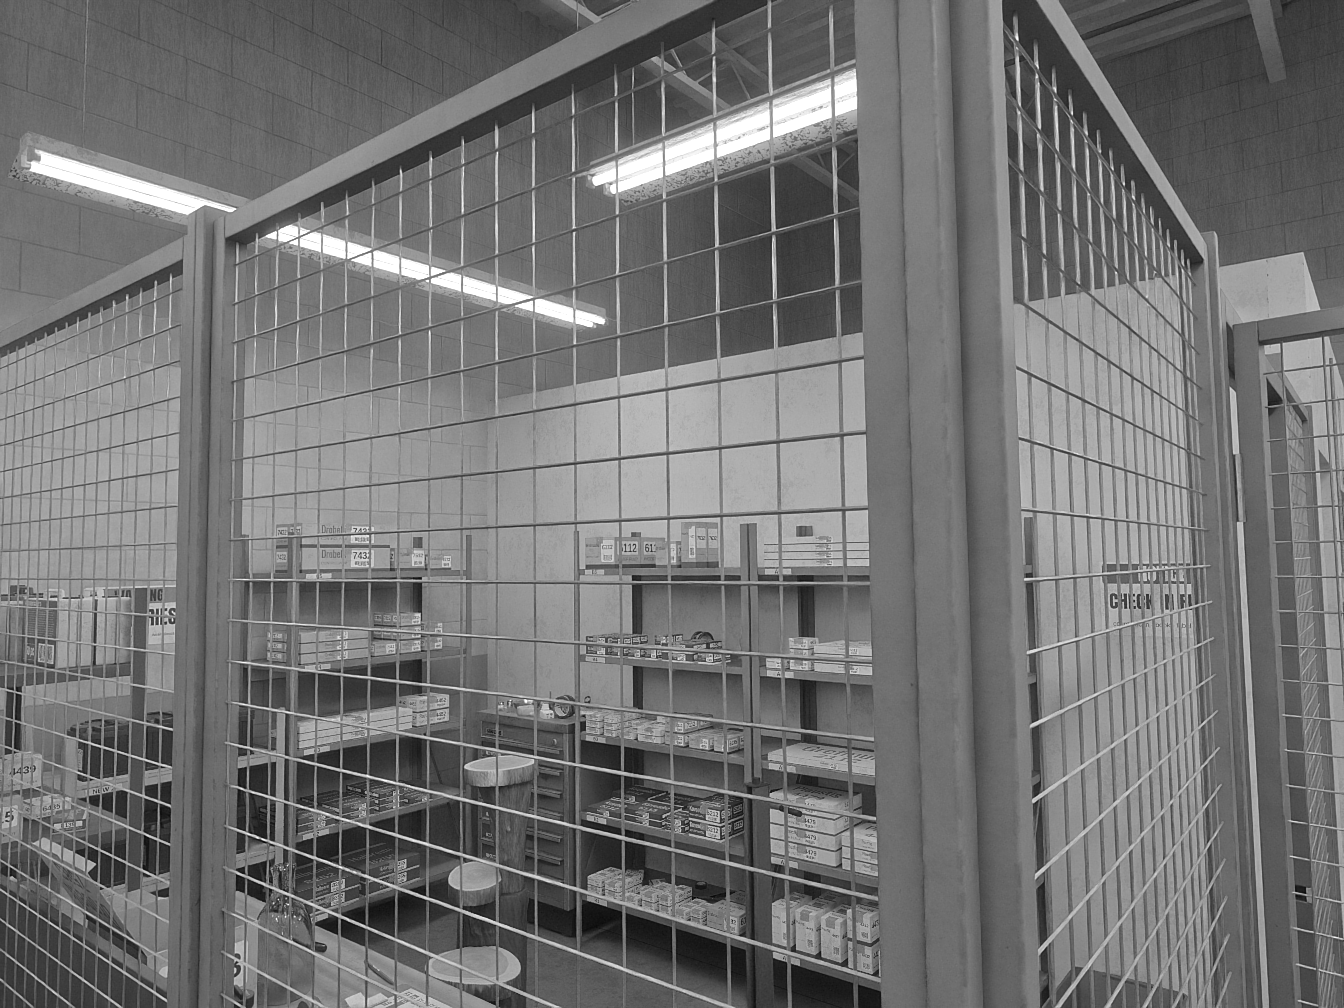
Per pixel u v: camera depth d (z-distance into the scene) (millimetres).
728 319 7459
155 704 3883
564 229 5997
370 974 1891
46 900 3276
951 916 523
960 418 553
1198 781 3039
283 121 4478
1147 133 6332
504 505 5273
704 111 7104
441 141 890
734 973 3848
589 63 754
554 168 5953
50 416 3631
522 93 803
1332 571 3764
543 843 4293
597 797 4355
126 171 2747
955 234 562
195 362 1162
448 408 5179
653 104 6817
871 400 580
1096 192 6525
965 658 540
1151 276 6278
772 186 652
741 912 3674
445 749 5044
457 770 5101
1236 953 1225
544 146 5890
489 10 5577
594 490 4830
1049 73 779
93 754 3402
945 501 536
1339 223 5629
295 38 4551
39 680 2223
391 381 4890
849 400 3911
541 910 4347
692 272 7098
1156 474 1018
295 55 4546
